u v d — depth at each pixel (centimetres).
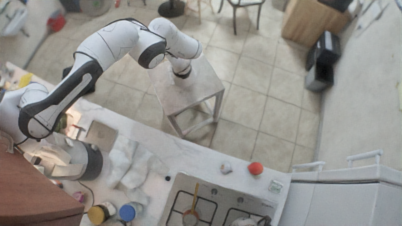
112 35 43.4
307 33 211.7
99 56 41.8
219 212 83.0
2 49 161.2
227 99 202.8
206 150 94.9
